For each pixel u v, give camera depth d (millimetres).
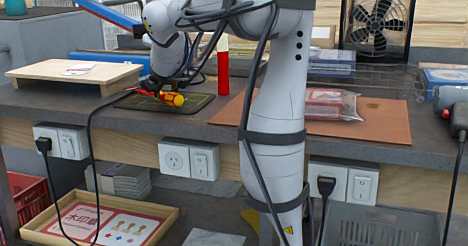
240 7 472
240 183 1650
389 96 1117
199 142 1004
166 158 1014
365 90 1173
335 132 875
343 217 1440
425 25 1938
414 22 1955
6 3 1514
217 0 525
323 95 982
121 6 2874
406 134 858
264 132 535
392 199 904
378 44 1434
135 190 1502
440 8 1894
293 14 497
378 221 1402
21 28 1425
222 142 931
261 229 1003
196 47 680
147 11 747
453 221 1784
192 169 1000
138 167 1567
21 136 1216
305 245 1651
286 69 541
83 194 1552
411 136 860
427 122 933
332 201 1433
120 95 1172
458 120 831
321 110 938
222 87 1145
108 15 1344
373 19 1396
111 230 1367
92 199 1546
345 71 1159
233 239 1273
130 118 994
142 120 983
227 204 1515
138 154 1094
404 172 874
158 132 979
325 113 938
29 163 1631
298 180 567
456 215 1826
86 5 1358
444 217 1813
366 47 1494
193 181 1673
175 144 998
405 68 1301
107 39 3000
